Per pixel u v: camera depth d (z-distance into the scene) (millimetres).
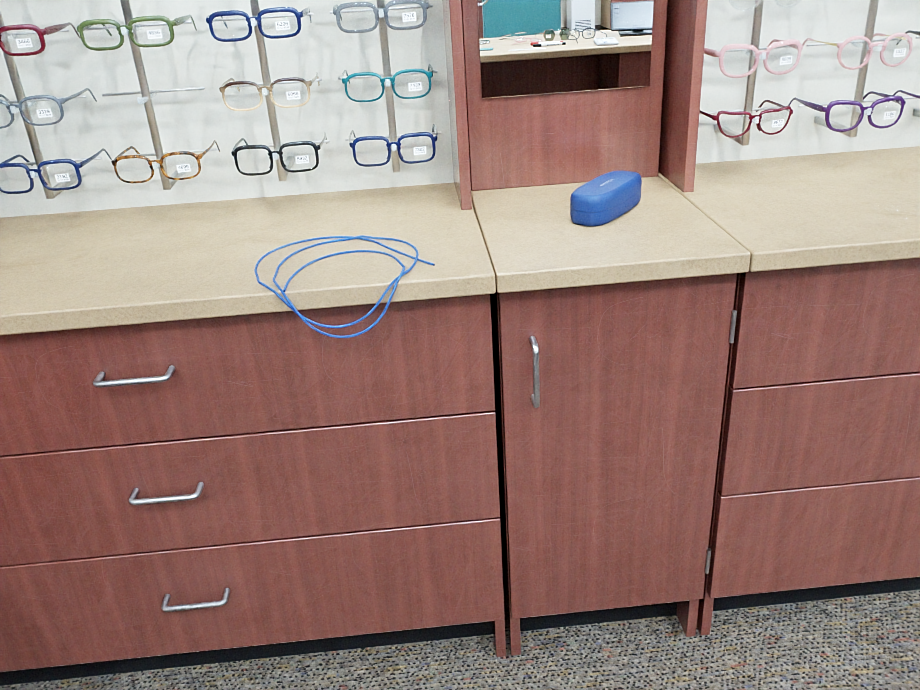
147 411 1133
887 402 1230
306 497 1221
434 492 1236
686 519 1301
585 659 1417
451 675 1403
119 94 1280
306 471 1200
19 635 1295
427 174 1468
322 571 1287
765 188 1331
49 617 1284
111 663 1437
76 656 1325
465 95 1236
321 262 1132
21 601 1265
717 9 1381
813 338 1168
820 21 1404
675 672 1381
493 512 1262
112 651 1327
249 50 1349
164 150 1411
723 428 1250
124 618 1297
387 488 1225
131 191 1438
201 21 1323
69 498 1187
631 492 1267
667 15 1337
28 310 1033
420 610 1342
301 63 1365
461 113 1248
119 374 1104
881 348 1185
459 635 1476
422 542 1278
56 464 1159
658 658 1410
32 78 1341
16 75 1215
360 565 1288
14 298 1074
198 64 1352
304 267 1115
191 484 1193
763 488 1285
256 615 1317
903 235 1096
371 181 1465
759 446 1247
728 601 1493
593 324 1129
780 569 1367
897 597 1505
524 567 1318
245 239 1245
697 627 1463
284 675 1423
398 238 1207
